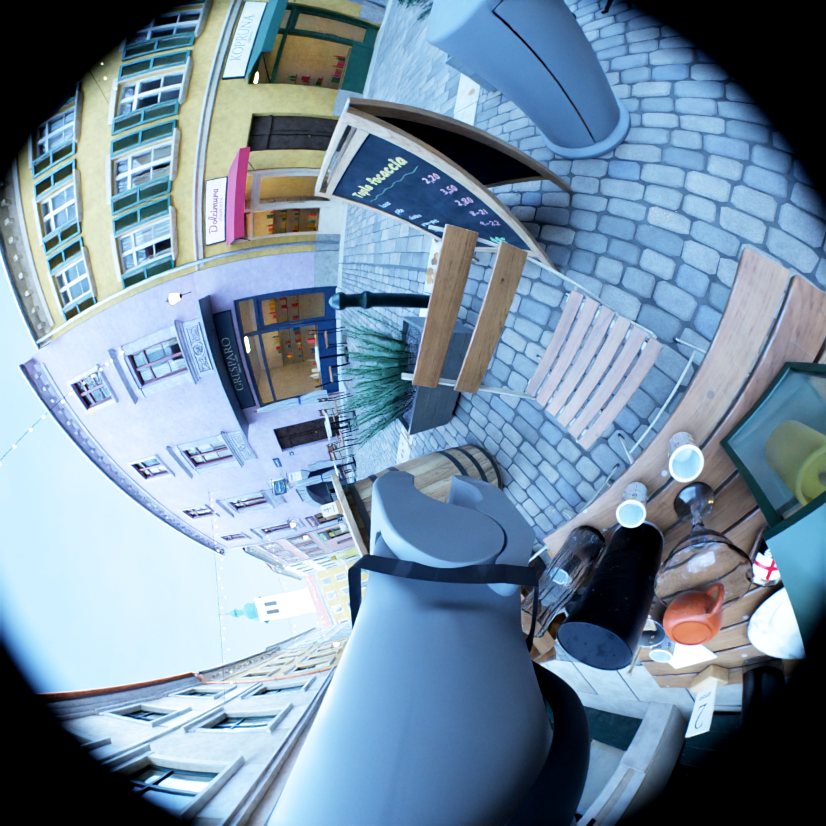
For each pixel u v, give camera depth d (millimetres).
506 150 263
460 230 296
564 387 467
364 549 787
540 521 1055
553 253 651
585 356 391
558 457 923
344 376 5465
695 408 88
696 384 84
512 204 687
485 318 427
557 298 735
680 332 280
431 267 1473
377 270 2367
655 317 357
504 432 1260
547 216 572
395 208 628
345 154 264
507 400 1189
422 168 315
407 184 417
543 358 508
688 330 246
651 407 452
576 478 825
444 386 1405
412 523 77
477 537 67
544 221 601
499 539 65
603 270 482
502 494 108
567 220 504
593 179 278
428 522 78
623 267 401
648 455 154
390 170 346
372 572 62
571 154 255
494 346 475
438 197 464
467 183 332
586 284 580
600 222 382
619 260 402
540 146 338
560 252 619
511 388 1151
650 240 242
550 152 327
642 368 260
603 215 353
